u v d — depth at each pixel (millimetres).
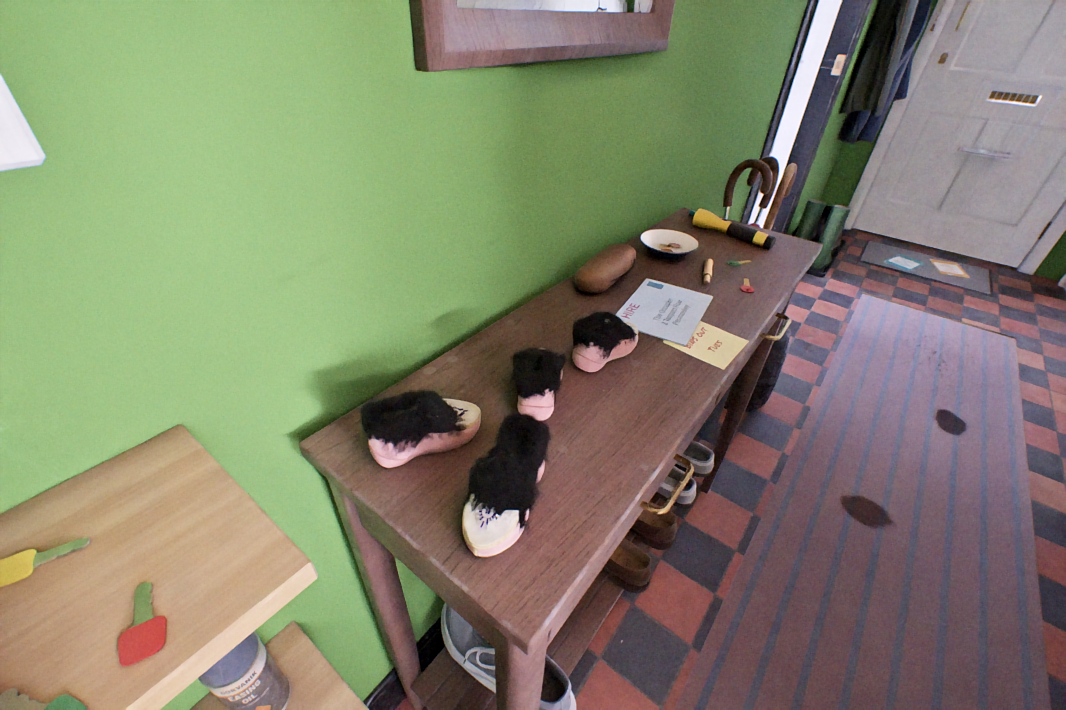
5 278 296
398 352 597
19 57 266
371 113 444
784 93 1486
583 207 815
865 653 1093
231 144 364
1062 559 1311
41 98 279
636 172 921
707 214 997
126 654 270
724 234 998
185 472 374
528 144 638
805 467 1533
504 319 700
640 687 1024
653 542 1091
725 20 969
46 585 301
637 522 1093
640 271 844
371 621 798
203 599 298
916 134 2836
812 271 2654
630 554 1055
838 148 3005
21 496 347
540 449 428
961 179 2805
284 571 314
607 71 715
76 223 312
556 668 818
